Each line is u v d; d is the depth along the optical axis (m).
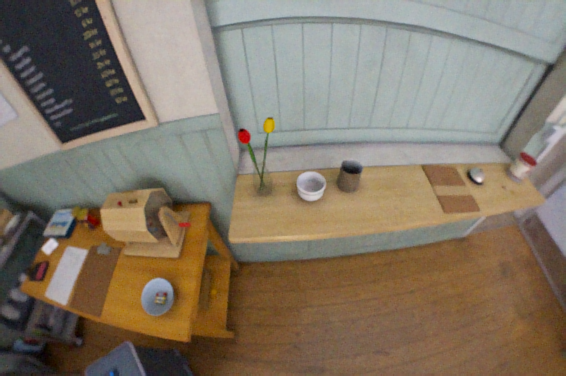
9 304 0.734
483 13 0.368
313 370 0.960
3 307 0.666
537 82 0.495
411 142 0.847
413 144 0.837
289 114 0.765
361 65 0.604
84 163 0.711
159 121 0.601
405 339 0.986
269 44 0.562
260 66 0.619
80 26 0.324
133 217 0.611
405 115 0.743
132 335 1.113
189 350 1.070
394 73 0.612
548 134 0.524
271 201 0.696
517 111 0.628
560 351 0.589
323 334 1.101
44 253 0.774
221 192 0.878
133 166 0.744
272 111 0.755
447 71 0.570
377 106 0.723
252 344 1.096
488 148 0.789
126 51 0.405
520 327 0.788
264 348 1.075
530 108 0.561
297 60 0.604
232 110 0.742
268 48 0.573
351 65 0.607
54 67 0.384
